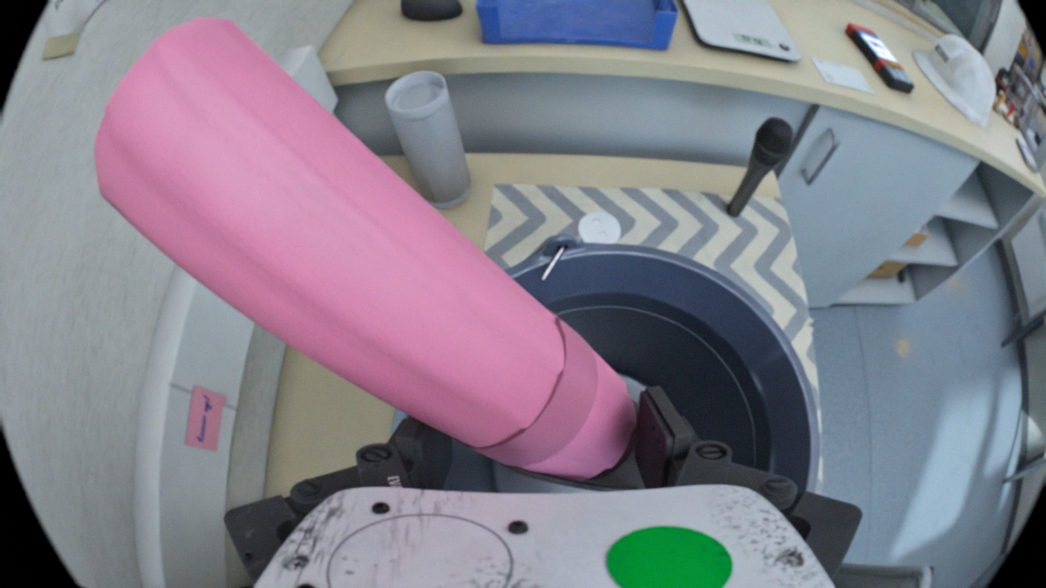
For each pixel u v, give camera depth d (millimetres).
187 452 283
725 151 675
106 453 204
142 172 53
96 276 222
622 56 503
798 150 618
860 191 680
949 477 919
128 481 223
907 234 780
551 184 647
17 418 84
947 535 790
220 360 353
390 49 536
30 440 96
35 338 134
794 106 556
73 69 143
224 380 357
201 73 55
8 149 78
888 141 546
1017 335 973
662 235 600
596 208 624
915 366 1159
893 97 488
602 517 70
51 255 161
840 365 1201
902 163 582
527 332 112
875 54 506
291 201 70
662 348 418
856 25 544
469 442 119
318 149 75
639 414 147
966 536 735
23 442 83
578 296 361
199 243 64
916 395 1108
